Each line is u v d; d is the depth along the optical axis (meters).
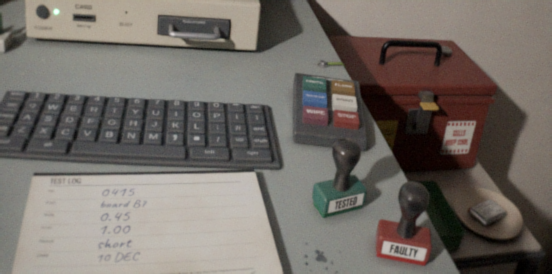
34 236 0.406
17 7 0.770
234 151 0.549
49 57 0.664
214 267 0.416
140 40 0.714
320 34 0.854
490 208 0.916
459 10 1.167
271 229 0.476
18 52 0.661
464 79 0.989
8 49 0.663
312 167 0.562
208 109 0.611
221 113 0.604
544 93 1.307
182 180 0.498
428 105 0.931
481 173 1.041
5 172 0.474
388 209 0.523
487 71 1.241
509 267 1.500
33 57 0.657
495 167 1.350
